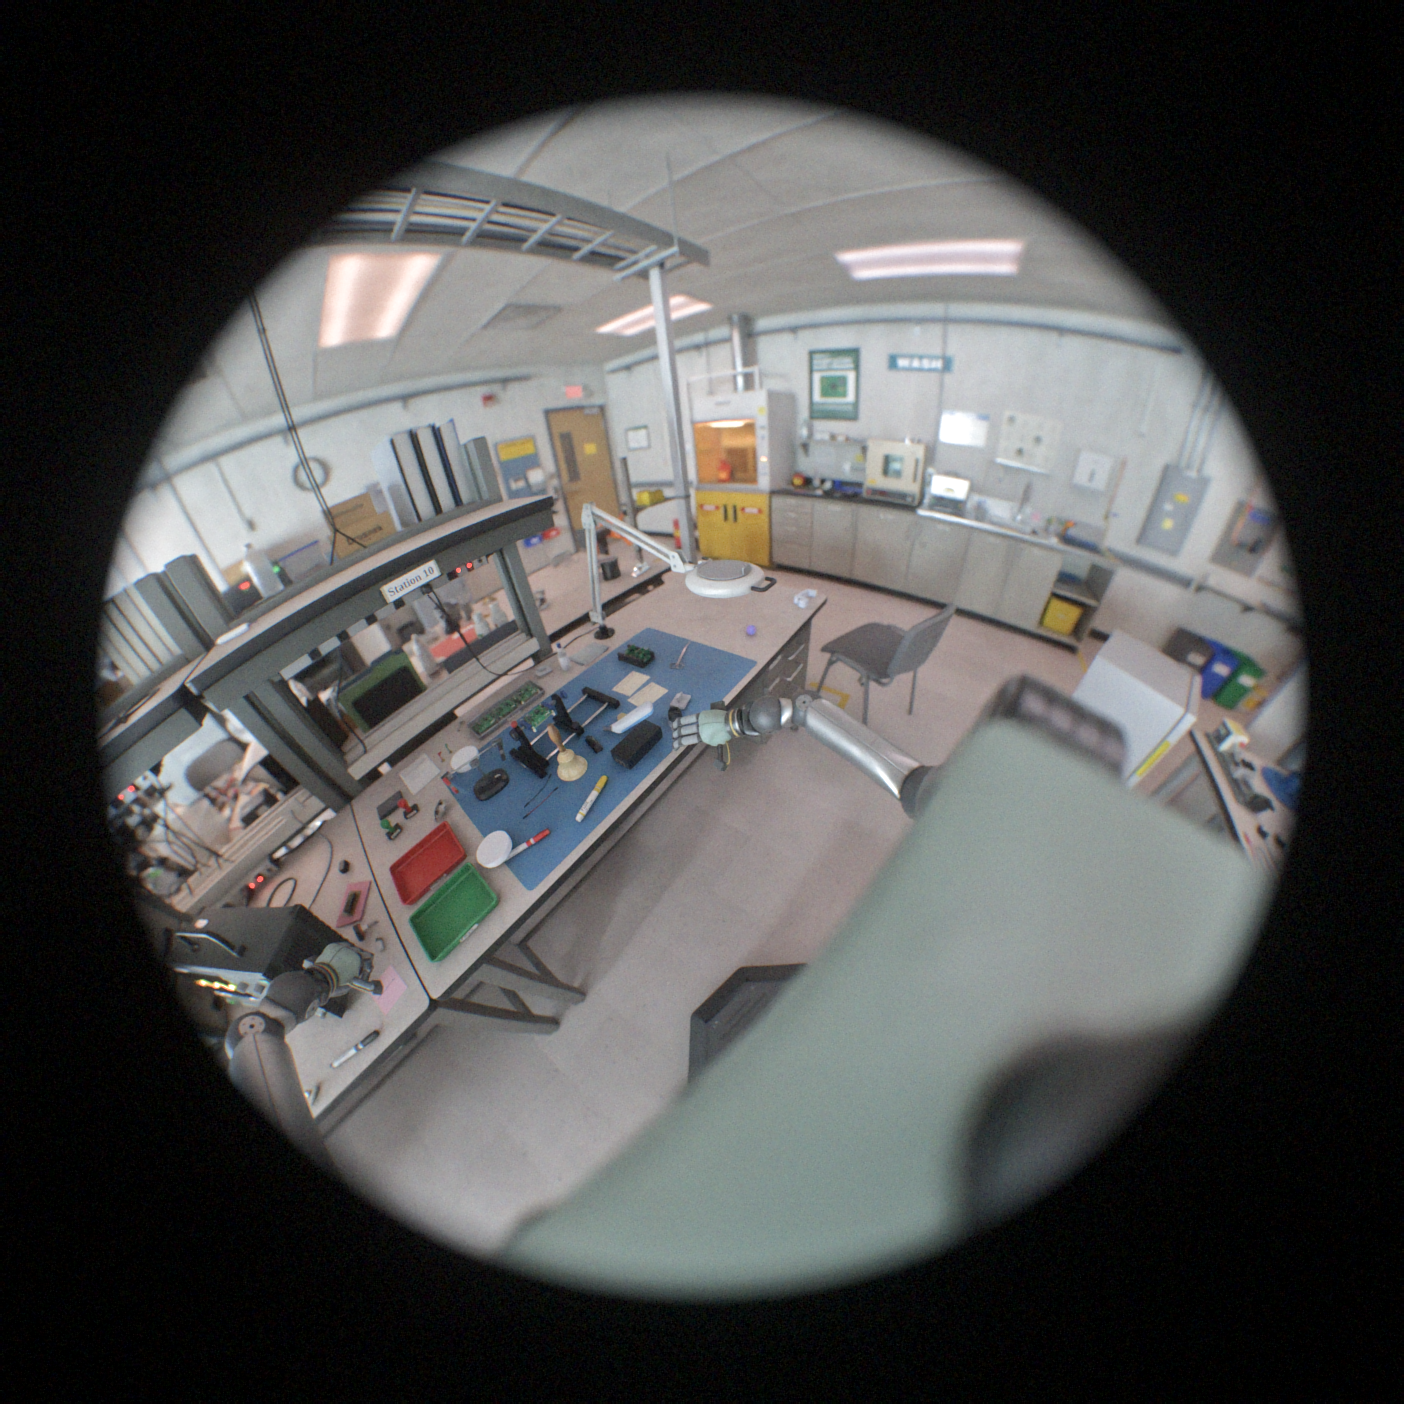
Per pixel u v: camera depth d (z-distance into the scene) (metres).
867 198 0.789
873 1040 0.060
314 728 0.754
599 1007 1.032
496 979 0.648
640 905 1.345
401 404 2.358
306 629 0.475
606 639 1.379
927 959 0.072
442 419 2.750
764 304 2.247
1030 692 0.184
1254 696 1.327
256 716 0.562
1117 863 0.075
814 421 3.088
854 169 0.626
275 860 0.622
